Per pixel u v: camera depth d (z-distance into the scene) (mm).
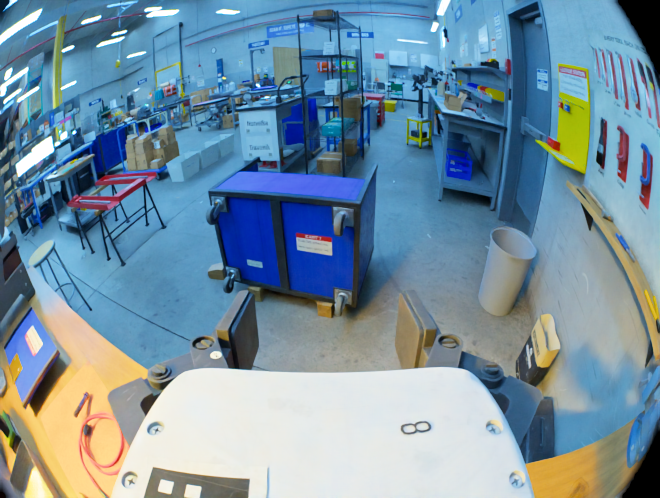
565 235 1152
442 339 106
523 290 1774
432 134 4663
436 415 58
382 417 59
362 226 1550
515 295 1523
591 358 675
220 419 59
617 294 549
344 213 1405
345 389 72
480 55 2951
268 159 3328
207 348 105
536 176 1859
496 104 2550
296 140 4357
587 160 832
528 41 1459
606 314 623
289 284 1801
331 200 1420
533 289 1582
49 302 559
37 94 6179
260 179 1722
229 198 1640
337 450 50
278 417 61
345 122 3097
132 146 4071
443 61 7675
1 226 401
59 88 5579
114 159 5050
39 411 276
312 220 1530
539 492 179
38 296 577
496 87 2453
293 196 1480
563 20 590
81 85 11276
